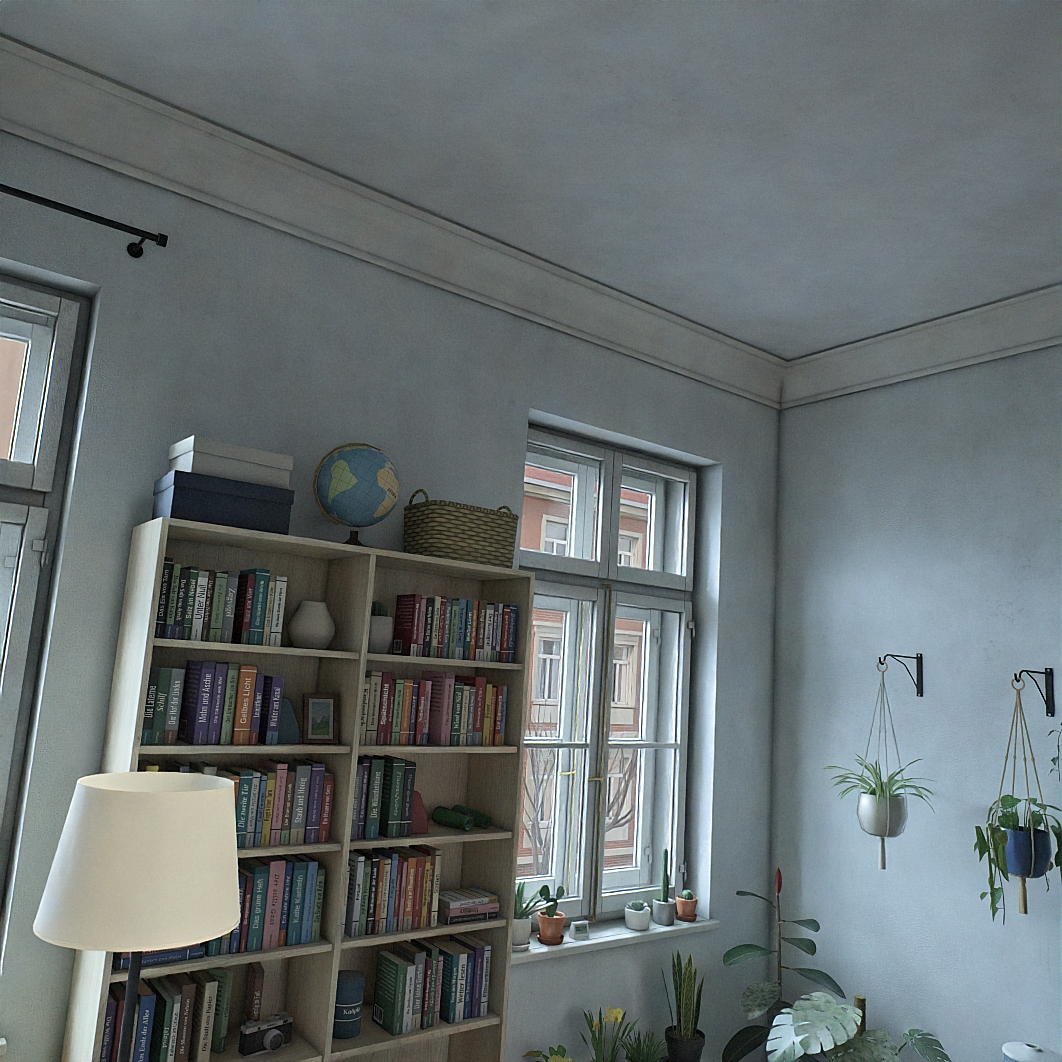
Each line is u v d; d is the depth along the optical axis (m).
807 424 4.126
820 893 3.726
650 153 2.524
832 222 2.831
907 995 3.374
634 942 3.369
